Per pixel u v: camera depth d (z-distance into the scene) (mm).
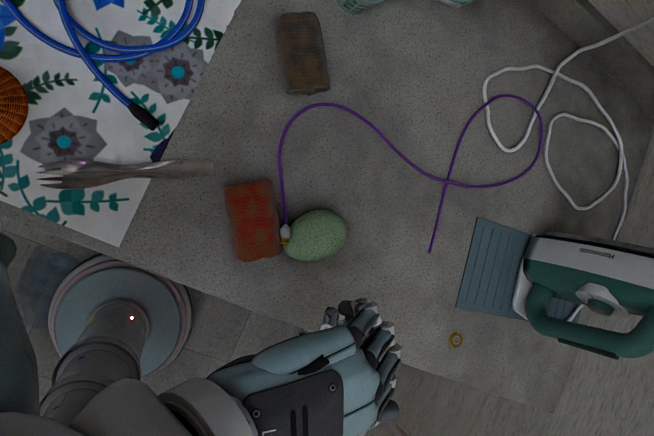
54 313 1093
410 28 563
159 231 466
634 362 637
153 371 1174
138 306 1129
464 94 602
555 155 675
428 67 577
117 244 450
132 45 442
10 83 396
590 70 695
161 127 459
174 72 459
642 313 497
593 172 711
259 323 1432
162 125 459
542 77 655
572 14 622
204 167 478
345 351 163
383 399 193
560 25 655
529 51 642
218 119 481
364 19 538
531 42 643
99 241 444
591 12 607
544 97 649
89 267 1127
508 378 669
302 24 455
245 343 1418
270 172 507
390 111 560
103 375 691
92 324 941
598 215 723
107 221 445
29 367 118
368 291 565
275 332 1454
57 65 417
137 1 440
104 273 1111
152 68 451
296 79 461
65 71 420
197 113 472
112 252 449
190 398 128
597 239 553
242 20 483
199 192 479
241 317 1408
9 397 105
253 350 1430
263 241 455
